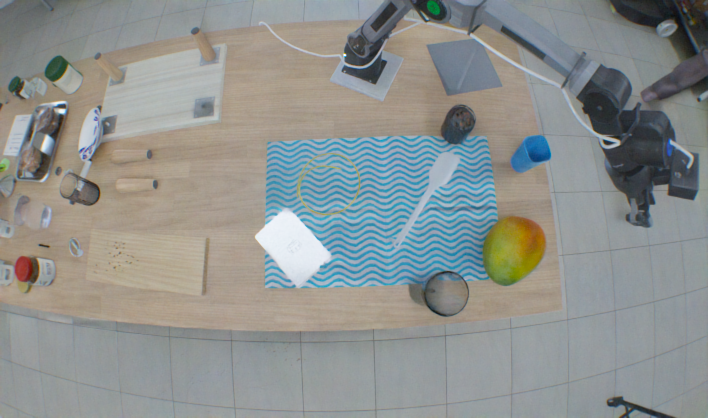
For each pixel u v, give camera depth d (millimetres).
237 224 759
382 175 783
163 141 805
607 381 1442
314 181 780
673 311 1512
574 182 1684
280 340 1513
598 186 1680
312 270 735
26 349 1448
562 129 1753
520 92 838
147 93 818
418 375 1478
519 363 1482
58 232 751
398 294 727
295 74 844
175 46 873
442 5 439
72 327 1496
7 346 1441
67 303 710
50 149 804
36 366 1429
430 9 463
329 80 840
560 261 1591
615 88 349
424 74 845
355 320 715
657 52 1931
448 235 754
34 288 715
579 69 372
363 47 694
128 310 712
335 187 777
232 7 1937
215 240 751
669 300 1529
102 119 801
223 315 714
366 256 744
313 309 719
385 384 1469
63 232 751
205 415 1422
